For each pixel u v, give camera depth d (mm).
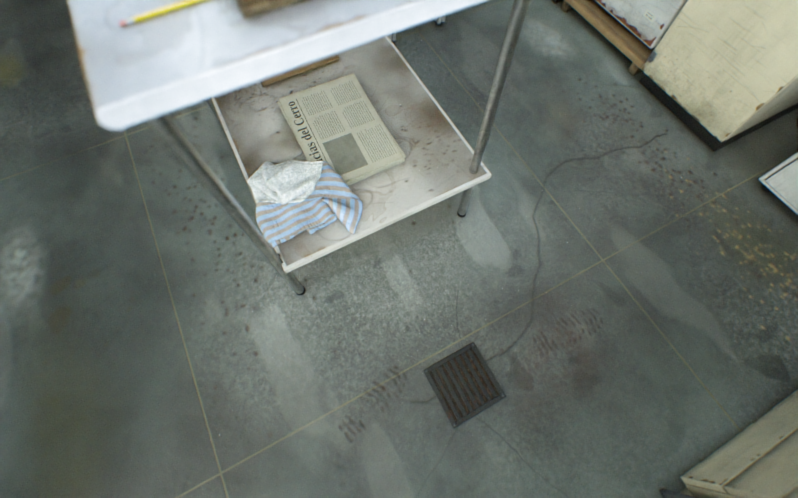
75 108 1640
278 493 1054
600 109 1649
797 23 1125
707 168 1521
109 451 1095
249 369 1191
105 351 1213
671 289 1307
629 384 1178
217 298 1288
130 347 1218
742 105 1342
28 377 1179
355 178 1129
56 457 1088
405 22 566
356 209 1107
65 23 1870
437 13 580
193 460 1087
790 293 1303
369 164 1148
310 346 1222
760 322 1261
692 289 1308
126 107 472
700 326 1254
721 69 1353
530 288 1307
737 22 1253
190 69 489
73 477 1068
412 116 1263
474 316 1265
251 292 1297
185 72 486
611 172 1511
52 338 1229
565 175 1504
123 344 1222
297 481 1066
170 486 1060
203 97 510
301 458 1090
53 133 1582
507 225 1409
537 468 1082
